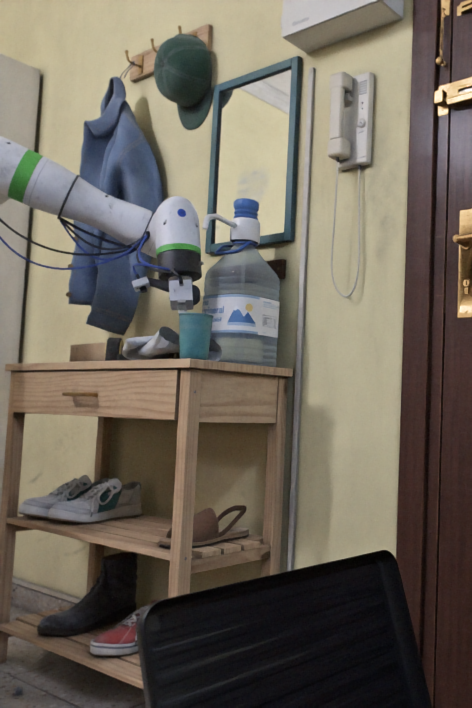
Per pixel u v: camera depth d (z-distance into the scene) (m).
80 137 2.449
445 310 1.531
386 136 1.664
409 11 1.657
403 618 1.336
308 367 1.744
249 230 1.730
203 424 1.951
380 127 1.677
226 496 1.874
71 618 1.816
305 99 1.830
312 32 1.739
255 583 1.104
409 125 1.628
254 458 1.826
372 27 1.707
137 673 1.563
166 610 0.977
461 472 1.474
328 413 1.695
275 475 1.711
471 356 1.484
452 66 1.575
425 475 1.515
